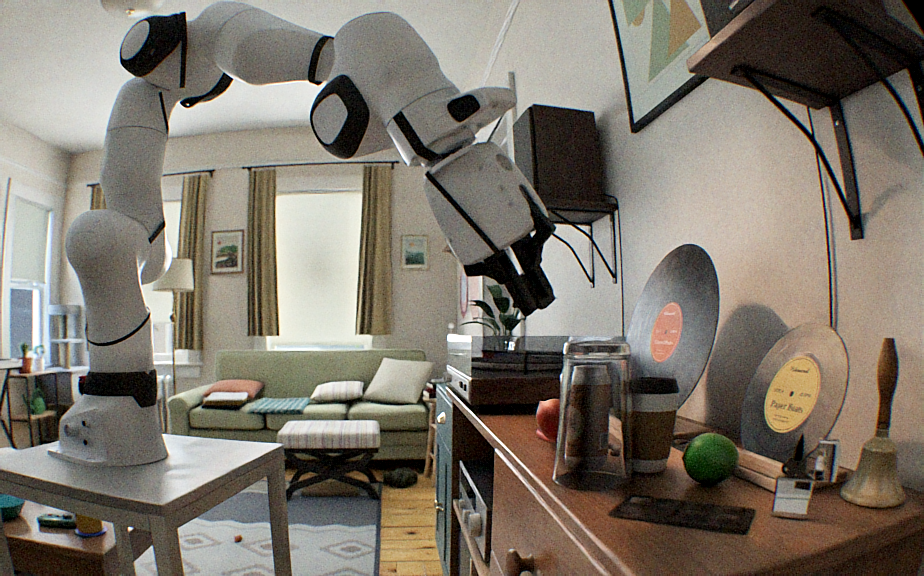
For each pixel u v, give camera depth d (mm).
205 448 885
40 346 3823
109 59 2782
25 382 3910
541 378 1033
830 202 516
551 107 1285
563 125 1289
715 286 674
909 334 390
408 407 3725
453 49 3095
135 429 755
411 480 3391
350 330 4565
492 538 795
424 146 500
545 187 1290
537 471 607
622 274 1250
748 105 666
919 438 366
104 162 734
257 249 4434
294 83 3573
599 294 1422
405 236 4522
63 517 1256
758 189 682
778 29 354
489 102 454
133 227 727
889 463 341
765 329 695
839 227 505
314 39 647
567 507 474
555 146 1289
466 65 3325
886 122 378
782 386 495
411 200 4523
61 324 4325
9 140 3391
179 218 4500
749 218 717
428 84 489
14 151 3494
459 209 523
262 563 2129
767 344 690
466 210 525
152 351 803
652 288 886
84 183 4439
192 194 4408
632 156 1144
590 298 1494
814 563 292
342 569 2104
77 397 4154
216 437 3653
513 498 665
